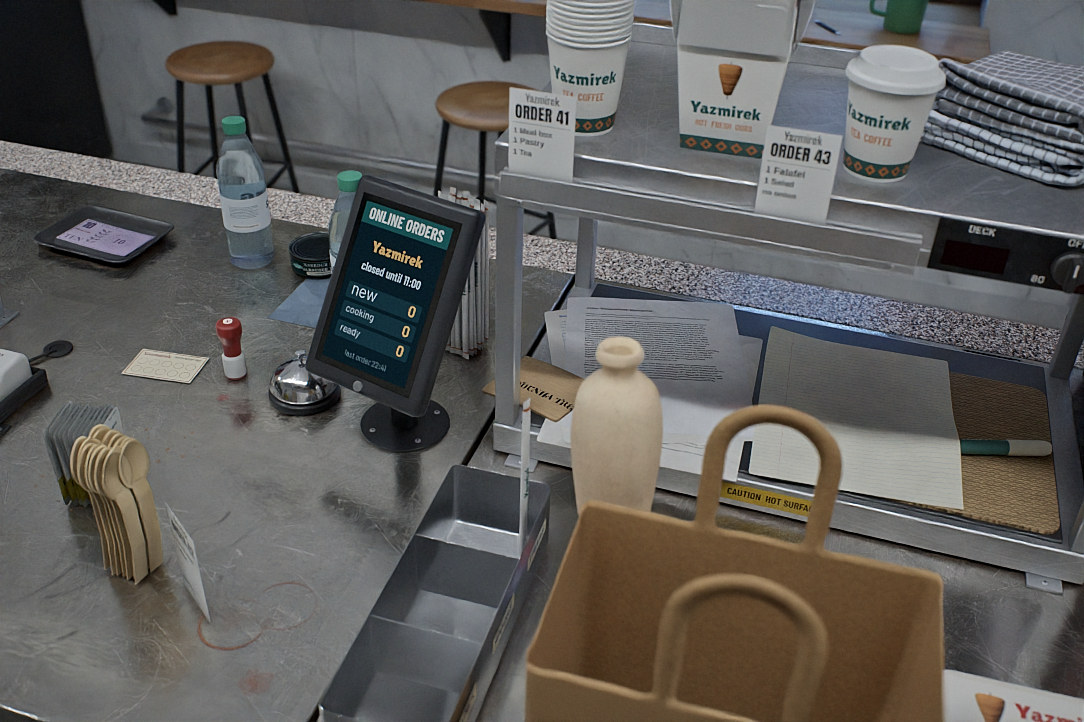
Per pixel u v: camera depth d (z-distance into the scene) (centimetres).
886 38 269.3
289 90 354.8
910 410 122.5
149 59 365.2
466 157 347.9
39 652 97.5
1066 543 106.9
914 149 94.9
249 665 97.1
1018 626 103.4
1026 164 97.5
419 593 104.4
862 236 92.9
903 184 95.8
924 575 76.1
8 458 119.2
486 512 111.2
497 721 93.0
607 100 100.6
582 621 88.3
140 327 141.3
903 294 325.9
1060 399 126.8
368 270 114.4
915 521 109.4
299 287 150.4
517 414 120.2
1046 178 96.1
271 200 172.2
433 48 330.8
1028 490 112.1
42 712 92.3
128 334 139.9
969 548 109.2
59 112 359.9
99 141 382.1
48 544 108.6
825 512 75.3
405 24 329.3
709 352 131.8
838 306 150.6
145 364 134.2
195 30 353.4
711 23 91.8
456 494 110.8
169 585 104.6
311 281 151.8
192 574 99.9
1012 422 121.6
